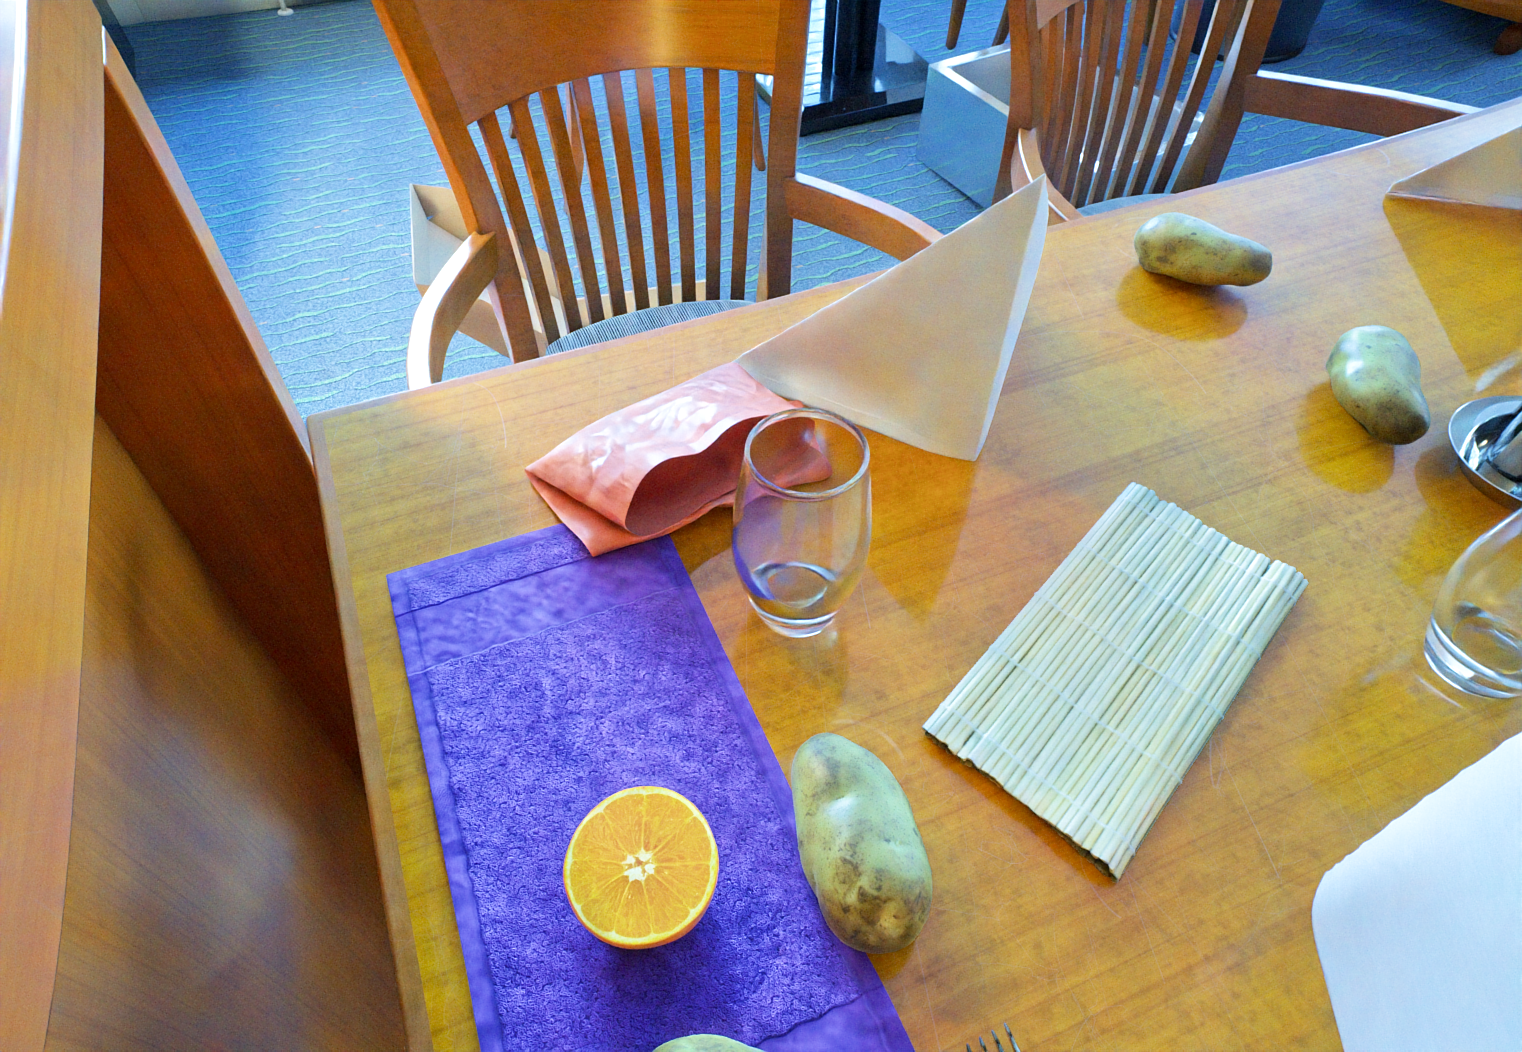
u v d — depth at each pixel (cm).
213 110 257.2
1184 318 74.7
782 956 43.3
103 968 46.2
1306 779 49.4
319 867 86.1
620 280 119.1
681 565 58.1
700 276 207.3
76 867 46.4
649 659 53.7
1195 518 61.1
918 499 62.2
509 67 98.3
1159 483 63.1
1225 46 245.4
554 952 43.5
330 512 61.7
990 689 51.7
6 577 24.9
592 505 57.8
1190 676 52.4
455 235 172.0
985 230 51.9
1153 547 58.5
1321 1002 42.5
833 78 254.7
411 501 62.3
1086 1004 42.4
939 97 220.3
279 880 74.4
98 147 45.9
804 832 44.3
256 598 85.9
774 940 43.8
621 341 73.2
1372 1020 40.1
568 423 67.2
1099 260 79.9
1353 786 49.1
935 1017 42.1
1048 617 55.0
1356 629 55.4
